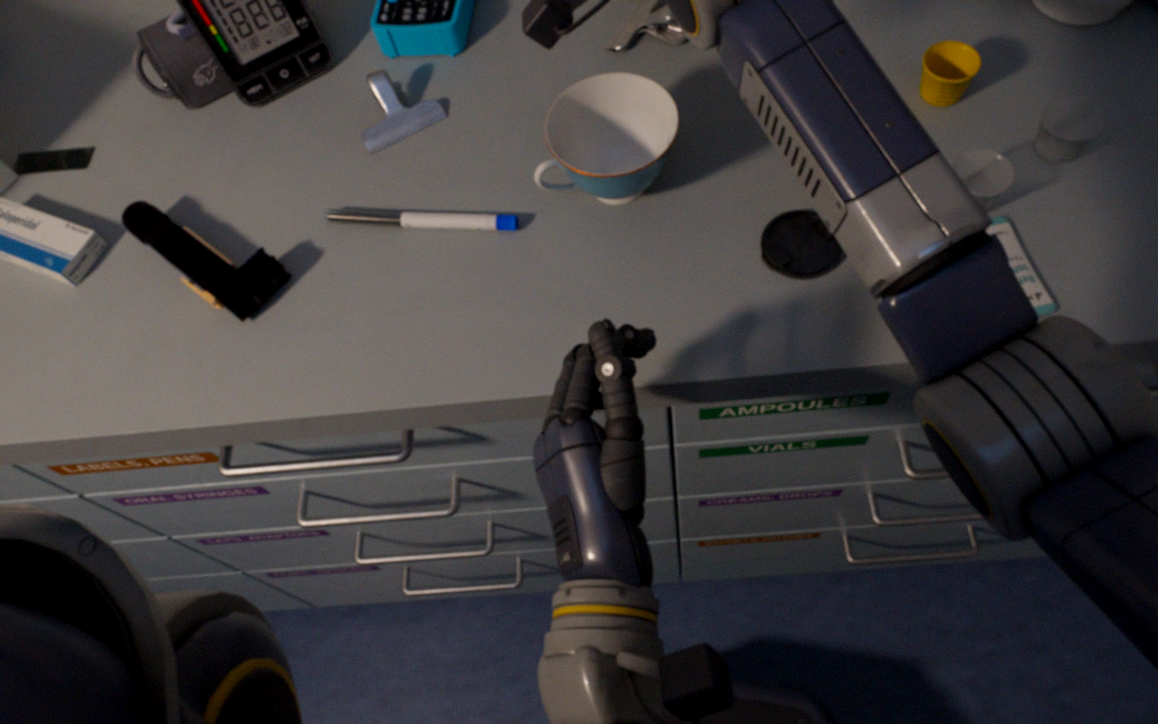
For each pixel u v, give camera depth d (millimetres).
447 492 869
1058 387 390
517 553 1102
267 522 935
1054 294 583
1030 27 698
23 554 209
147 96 794
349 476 814
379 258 671
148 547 1003
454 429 721
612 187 611
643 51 740
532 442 755
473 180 696
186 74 743
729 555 1160
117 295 686
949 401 412
